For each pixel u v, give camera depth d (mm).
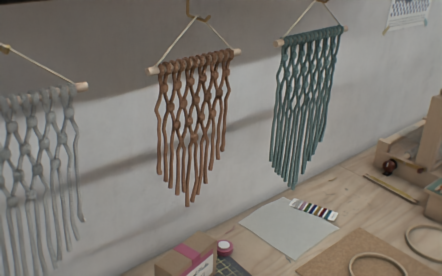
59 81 956
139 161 1171
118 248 1229
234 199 1486
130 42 1034
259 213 1536
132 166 1162
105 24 979
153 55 1087
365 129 1901
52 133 987
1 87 883
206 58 725
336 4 1479
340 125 1759
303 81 921
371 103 1858
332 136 1748
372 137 1967
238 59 1276
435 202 1544
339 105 1704
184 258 1167
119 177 1147
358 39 1633
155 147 1190
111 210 1167
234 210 1507
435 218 1558
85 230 1135
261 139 1469
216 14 1168
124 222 1210
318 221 1517
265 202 1593
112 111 1066
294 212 1552
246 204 1539
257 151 1477
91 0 940
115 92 1054
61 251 676
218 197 1429
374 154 1933
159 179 1239
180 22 1104
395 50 1835
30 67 906
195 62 711
